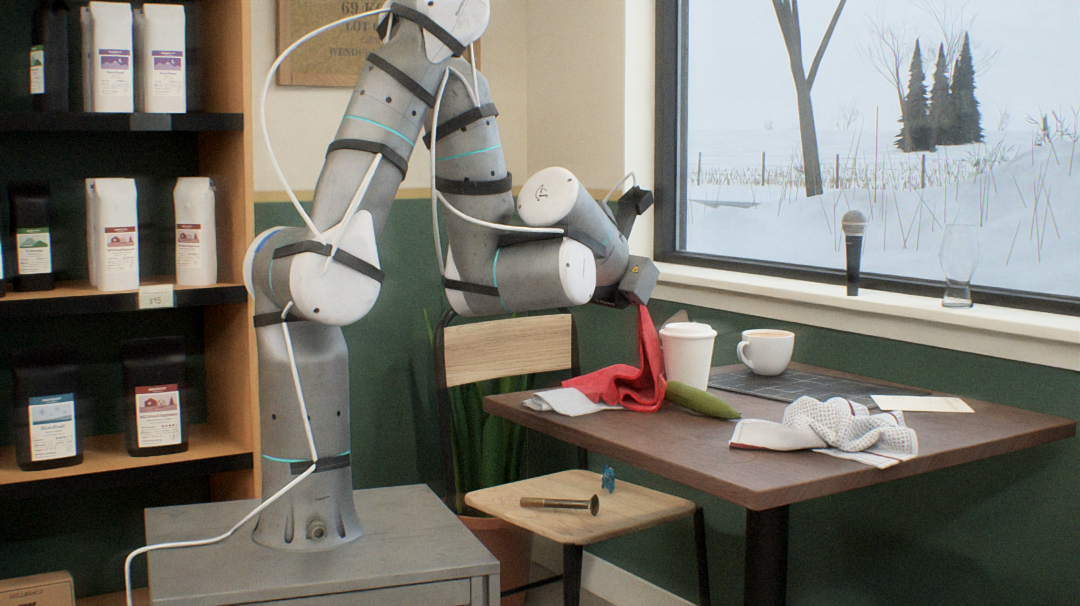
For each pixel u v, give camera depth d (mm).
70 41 2600
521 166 3292
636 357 2929
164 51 2445
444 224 3179
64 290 2452
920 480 2198
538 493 2446
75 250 2653
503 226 1650
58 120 2288
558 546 3266
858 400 1950
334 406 1610
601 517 2285
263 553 1584
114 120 2348
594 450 1729
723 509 2685
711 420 1823
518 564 2985
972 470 2095
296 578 1492
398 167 1575
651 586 2914
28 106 2566
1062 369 1927
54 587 2464
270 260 1570
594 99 3009
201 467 2518
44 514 2669
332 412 1608
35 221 2415
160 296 2429
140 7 2677
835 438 1605
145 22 2458
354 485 3109
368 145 1546
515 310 1737
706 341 1943
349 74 2975
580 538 2169
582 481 2536
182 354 2560
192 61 2756
